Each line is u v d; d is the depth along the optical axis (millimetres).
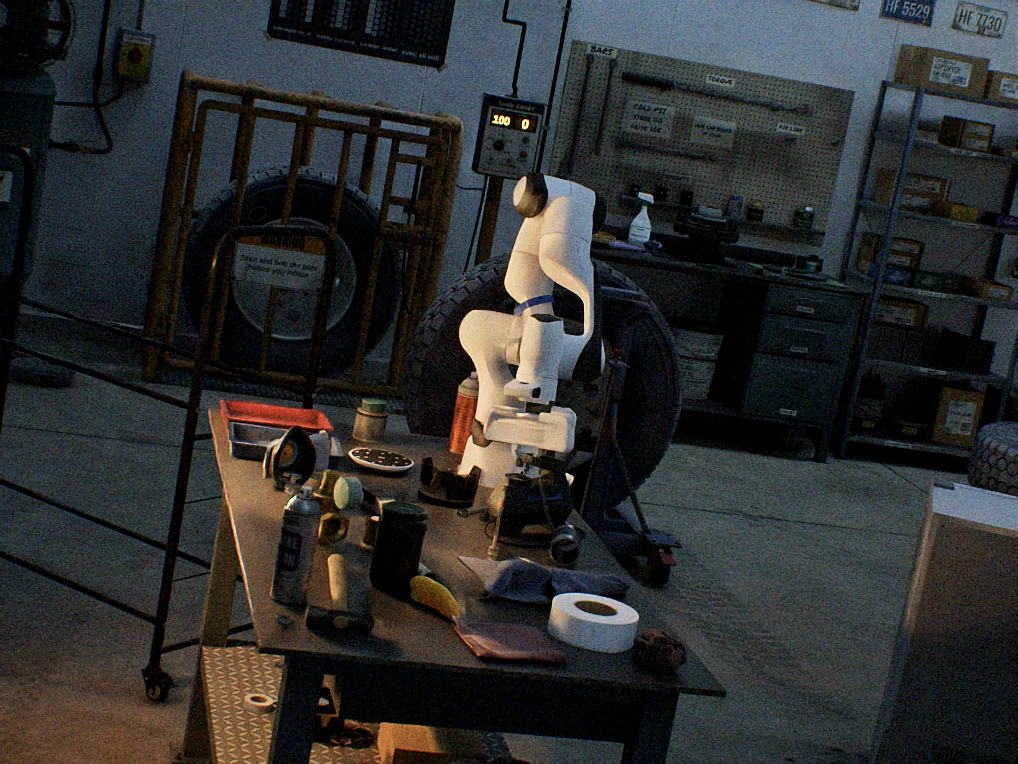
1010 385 9704
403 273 8756
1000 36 9789
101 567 5795
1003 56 9821
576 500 6905
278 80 9044
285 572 3140
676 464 8750
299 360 8791
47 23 8062
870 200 9796
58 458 6923
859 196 9755
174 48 8905
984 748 4852
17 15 8007
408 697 3202
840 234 9850
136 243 9073
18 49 8116
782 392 9255
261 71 9017
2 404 5758
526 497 3799
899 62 9573
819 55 9604
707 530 7631
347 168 9212
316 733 4004
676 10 9389
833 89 9633
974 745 4856
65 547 5922
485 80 9261
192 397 4684
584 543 3866
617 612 3264
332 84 9104
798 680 5952
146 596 5608
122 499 6554
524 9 9223
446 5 9133
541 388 3805
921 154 9846
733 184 9633
